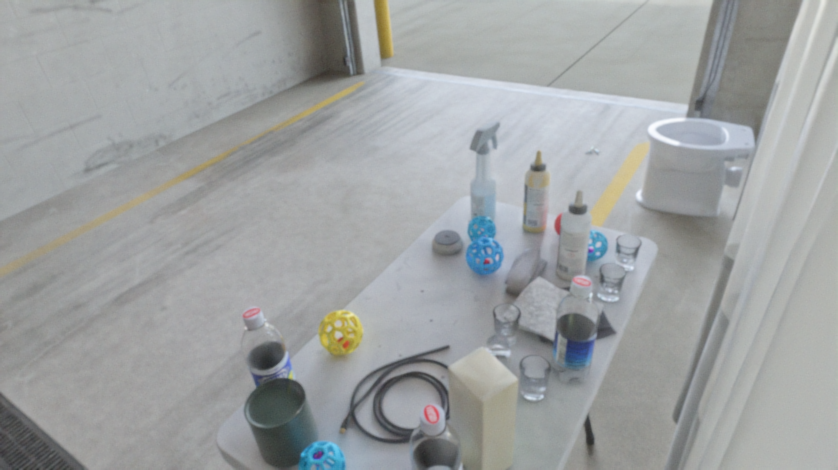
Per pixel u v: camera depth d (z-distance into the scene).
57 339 2.265
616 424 1.719
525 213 1.340
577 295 0.857
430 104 4.186
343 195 3.097
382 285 1.234
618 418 1.737
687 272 2.303
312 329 2.193
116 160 3.654
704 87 3.337
